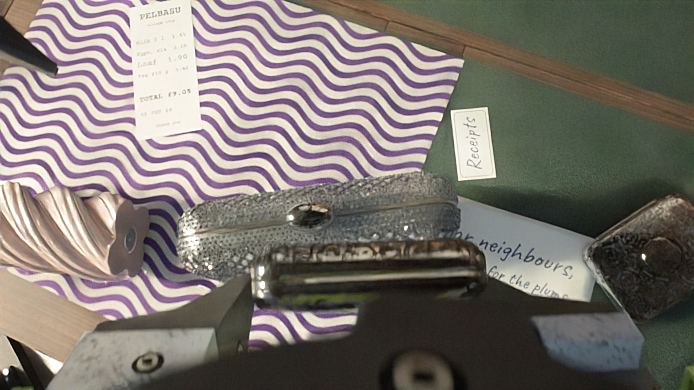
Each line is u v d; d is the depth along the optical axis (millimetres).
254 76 513
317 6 523
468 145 482
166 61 523
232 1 531
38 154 517
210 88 515
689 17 488
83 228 423
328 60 510
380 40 509
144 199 498
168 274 482
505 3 506
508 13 504
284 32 519
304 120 500
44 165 514
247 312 204
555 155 474
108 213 432
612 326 152
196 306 182
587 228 460
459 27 506
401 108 494
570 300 170
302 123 500
